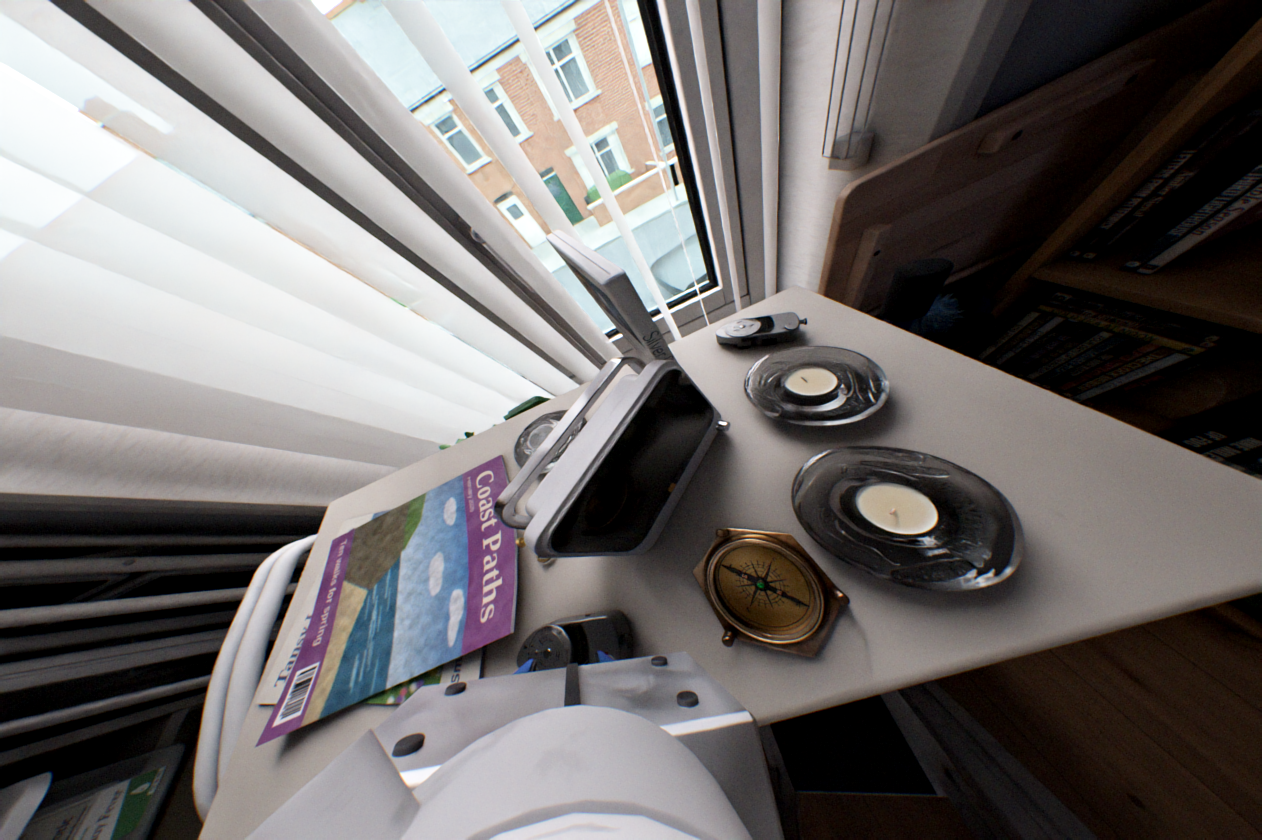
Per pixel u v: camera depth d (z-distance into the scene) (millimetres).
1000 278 551
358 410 529
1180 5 285
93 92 205
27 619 358
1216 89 254
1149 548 139
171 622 465
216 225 288
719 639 178
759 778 65
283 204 286
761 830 60
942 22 256
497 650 221
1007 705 596
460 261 388
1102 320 431
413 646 241
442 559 284
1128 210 351
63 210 255
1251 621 516
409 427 602
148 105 226
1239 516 135
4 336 313
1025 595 145
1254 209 299
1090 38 285
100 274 299
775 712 153
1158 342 399
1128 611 131
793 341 290
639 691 85
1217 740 502
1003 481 172
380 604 280
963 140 308
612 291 139
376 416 553
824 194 463
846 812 592
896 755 480
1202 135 287
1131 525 145
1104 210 356
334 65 228
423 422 631
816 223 513
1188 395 440
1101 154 386
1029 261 429
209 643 480
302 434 553
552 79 280
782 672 160
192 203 278
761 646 169
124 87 217
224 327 366
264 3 194
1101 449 165
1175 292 349
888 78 310
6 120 209
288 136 246
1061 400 185
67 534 414
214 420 465
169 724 497
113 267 269
